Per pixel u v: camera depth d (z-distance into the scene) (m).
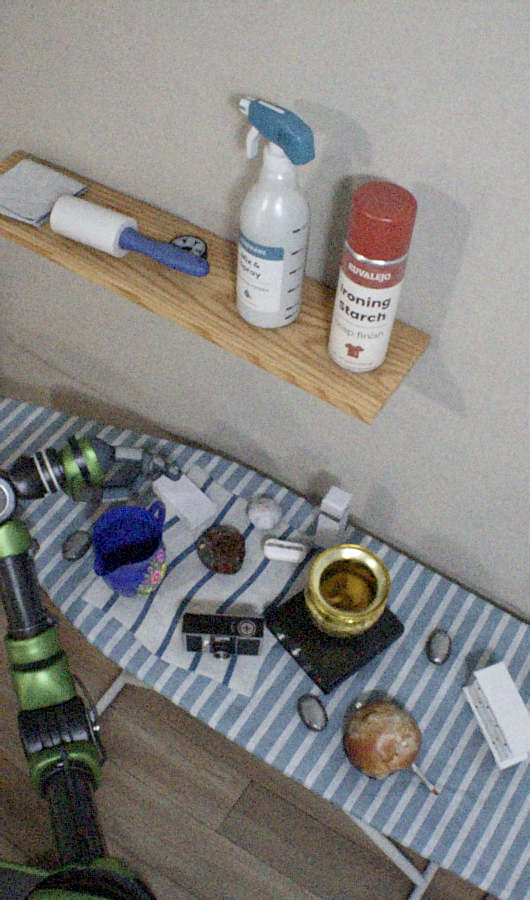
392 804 1.042
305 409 1.226
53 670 1.103
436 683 1.146
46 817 1.803
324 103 0.842
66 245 1.047
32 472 1.085
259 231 0.863
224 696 1.120
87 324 1.402
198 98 0.929
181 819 1.827
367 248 0.804
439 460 1.134
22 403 1.396
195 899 1.718
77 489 1.120
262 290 0.925
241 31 0.830
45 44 0.994
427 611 1.213
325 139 0.875
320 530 1.219
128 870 0.867
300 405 1.226
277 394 1.239
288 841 1.811
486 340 0.944
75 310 1.394
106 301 1.323
